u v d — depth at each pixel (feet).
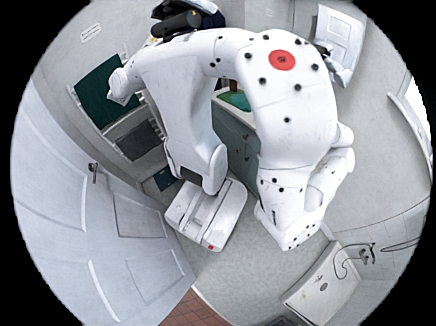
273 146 0.412
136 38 1.165
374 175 1.076
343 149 0.783
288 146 0.385
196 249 3.307
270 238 3.353
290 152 0.401
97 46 0.651
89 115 1.507
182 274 2.291
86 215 0.819
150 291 1.009
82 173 0.990
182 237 3.514
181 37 0.405
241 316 1.832
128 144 2.839
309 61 0.230
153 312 0.649
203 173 1.412
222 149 1.262
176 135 1.079
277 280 2.529
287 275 2.566
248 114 2.135
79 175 0.926
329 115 0.268
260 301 2.148
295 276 2.480
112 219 1.311
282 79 0.295
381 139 0.753
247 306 2.083
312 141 0.331
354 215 1.756
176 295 1.419
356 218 1.694
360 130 1.134
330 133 0.288
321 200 0.714
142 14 0.686
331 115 0.265
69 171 0.731
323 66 0.216
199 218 3.023
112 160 3.021
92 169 1.218
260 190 0.596
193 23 0.362
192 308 2.067
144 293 0.879
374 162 1.026
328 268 2.076
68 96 0.856
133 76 0.714
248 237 3.444
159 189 4.343
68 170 0.714
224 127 2.932
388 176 0.725
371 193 1.199
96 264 0.552
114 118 2.035
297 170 0.446
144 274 1.214
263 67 0.303
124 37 0.954
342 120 1.410
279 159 0.450
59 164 0.554
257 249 3.211
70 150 0.784
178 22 0.334
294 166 0.435
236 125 2.433
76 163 0.888
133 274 1.018
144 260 1.482
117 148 2.922
